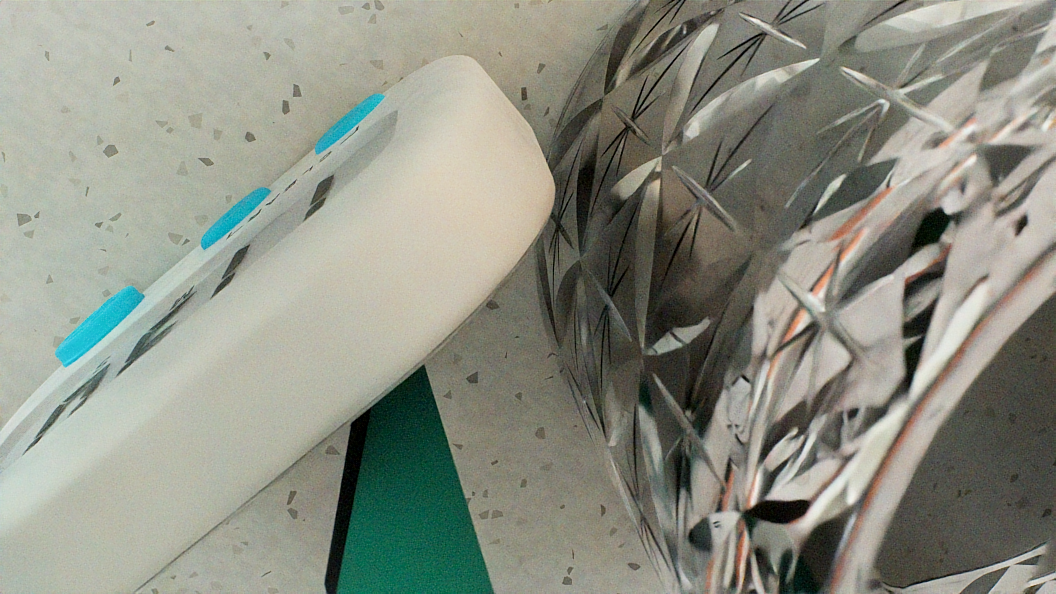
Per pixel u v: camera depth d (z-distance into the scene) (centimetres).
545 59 15.7
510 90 15.8
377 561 10.3
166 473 10.4
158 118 15.6
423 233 10.3
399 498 10.9
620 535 17.5
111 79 15.4
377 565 10.2
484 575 10.0
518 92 15.8
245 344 10.2
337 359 10.3
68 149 15.6
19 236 15.8
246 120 15.6
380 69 15.6
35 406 13.8
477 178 10.7
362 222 10.1
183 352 10.3
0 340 16.2
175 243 16.0
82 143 15.6
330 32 15.4
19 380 16.3
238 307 10.3
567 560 17.6
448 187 10.5
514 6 15.5
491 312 16.5
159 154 15.7
